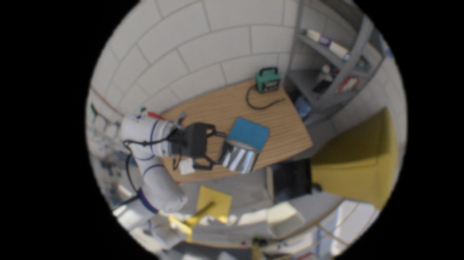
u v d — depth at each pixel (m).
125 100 0.320
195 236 0.651
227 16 0.264
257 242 0.587
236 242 0.661
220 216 0.936
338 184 0.526
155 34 0.164
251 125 0.563
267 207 0.991
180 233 0.218
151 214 0.062
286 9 0.229
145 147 0.129
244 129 0.558
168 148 0.173
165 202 0.103
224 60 0.534
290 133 0.537
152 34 0.150
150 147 0.137
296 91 1.103
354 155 0.378
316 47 0.313
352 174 0.343
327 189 0.721
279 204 0.928
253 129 0.552
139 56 0.194
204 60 0.482
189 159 0.508
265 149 0.512
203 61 0.485
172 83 0.520
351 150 0.466
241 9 0.236
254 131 0.547
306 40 0.346
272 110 0.610
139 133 0.119
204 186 1.164
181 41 0.302
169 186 0.145
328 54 0.266
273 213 0.779
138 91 0.376
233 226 0.853
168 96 0.598
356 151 0.384
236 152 0.223
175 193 0.140
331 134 1.340
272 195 0.642
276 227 0.647
